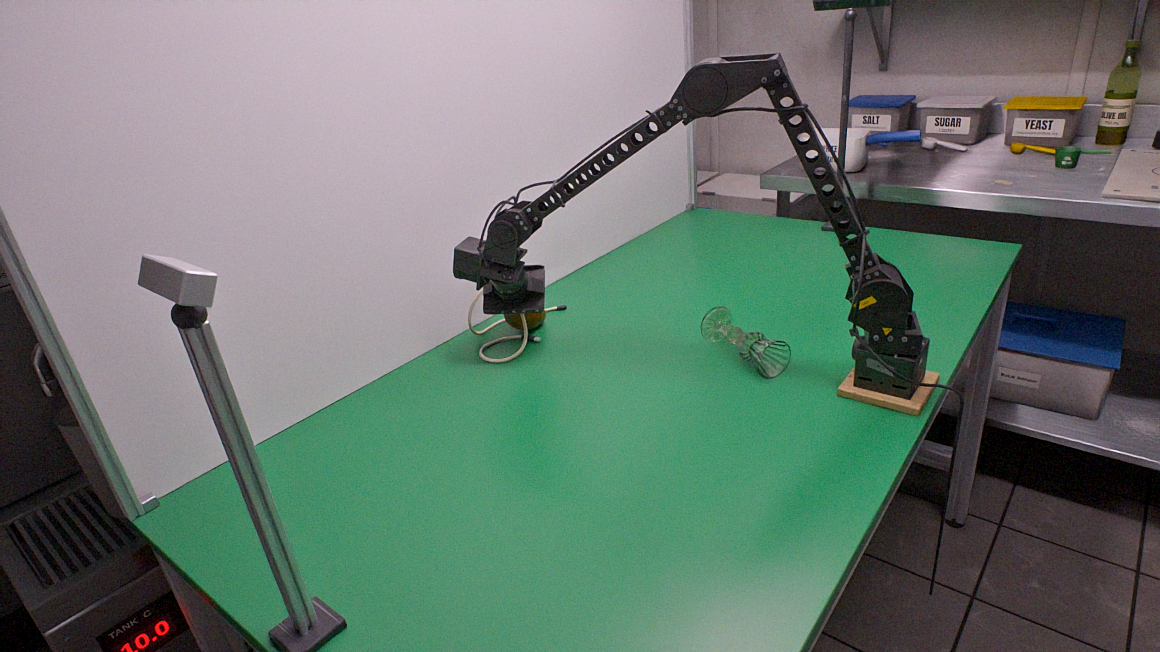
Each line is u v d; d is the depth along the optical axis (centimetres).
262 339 107.2
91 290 87.8
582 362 124.6
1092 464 204.8
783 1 242.7
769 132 264.8
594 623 72.5
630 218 181.1
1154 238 201.8
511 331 139.2
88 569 105.9
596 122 162.0
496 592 77.6
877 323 99.2
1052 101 191.6
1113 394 191.1
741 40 257.8
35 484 124.8
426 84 122.1
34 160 80.7
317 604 77.0
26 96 79.0
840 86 241.5
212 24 92.9
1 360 117.2
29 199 81.0
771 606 72.4
